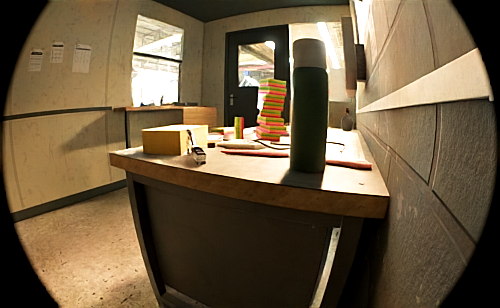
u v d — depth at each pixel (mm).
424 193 143
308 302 440
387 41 313
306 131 407
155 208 617
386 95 375
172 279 657
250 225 477
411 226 160
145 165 498
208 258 553
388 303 148
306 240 424
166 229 611
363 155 577
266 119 811
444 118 112
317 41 381
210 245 540
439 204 108
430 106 141
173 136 560
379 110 481
